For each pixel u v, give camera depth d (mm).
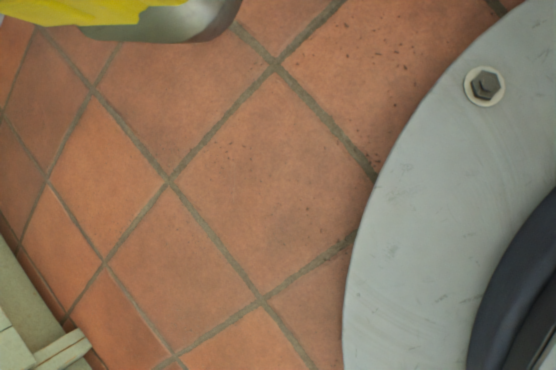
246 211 317
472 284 200
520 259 156
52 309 560
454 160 179
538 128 144
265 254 325
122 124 345
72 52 337
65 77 357
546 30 119
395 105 218
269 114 269
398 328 240
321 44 224
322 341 330
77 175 408
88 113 361
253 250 330
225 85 276
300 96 250
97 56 324
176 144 324
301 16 220
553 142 142
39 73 374
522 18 123
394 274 227
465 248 195
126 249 414
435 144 181
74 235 455
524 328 141
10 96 419
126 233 403
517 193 165
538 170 153
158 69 298
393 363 252
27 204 487
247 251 333
